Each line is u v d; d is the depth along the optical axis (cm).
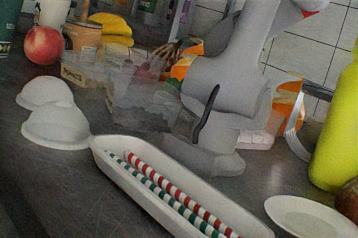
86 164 53.5
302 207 54.8
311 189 64.3
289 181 65.3
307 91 75.8
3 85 75.1
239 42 61.0
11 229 143.9
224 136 61.4
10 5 89.2
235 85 59.2
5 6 88.8
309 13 86.8
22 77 82.8
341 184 63.6
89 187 48.0
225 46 90.3
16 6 90.4
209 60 62.6
